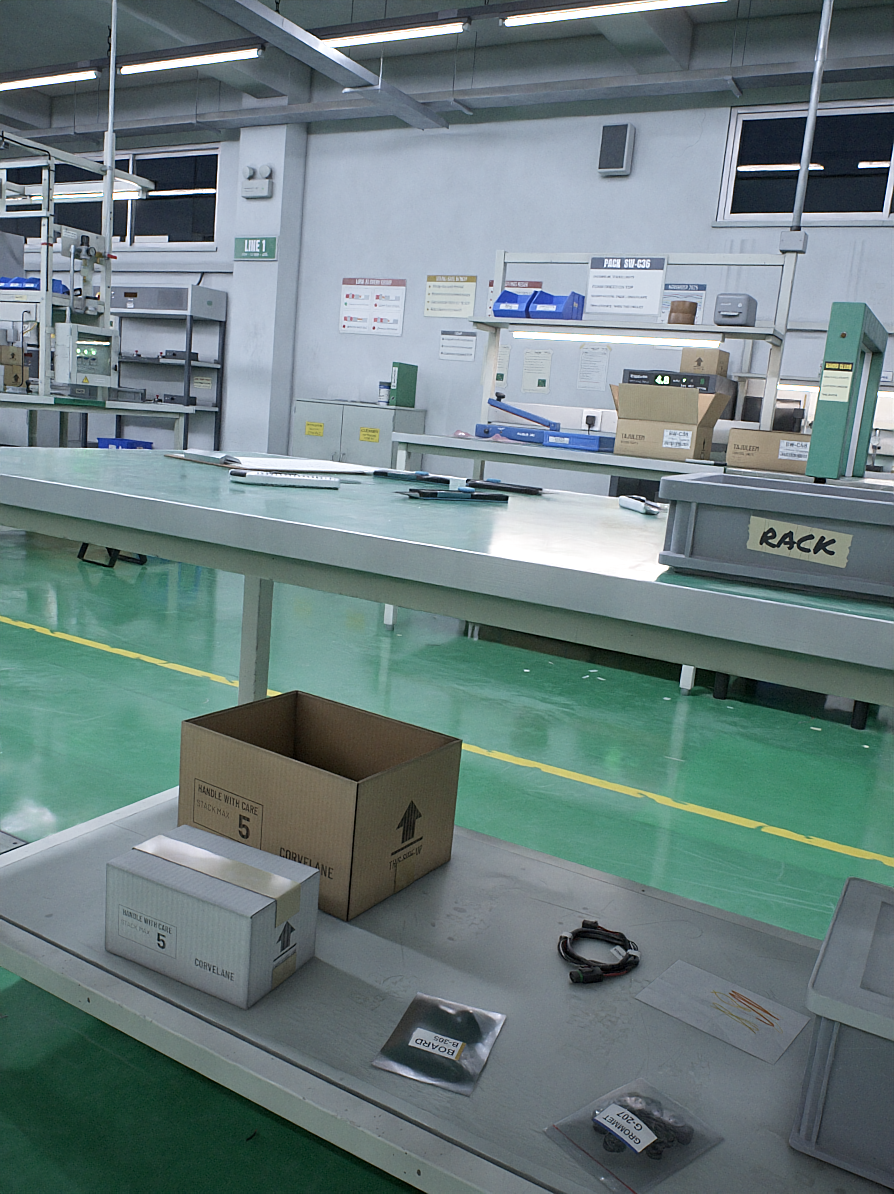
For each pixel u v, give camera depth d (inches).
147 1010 42.81
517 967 48.87
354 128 288.82
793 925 71.82
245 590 70.26
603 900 56.71
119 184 206.46
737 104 235.60
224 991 43.71
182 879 45.02
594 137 253.88
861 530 26.80
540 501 51.11
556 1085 40.29
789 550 27.58
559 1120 38.24
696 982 48.90
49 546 205.97
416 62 276.18
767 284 237.56
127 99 331.00
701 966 50.50
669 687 137.27
